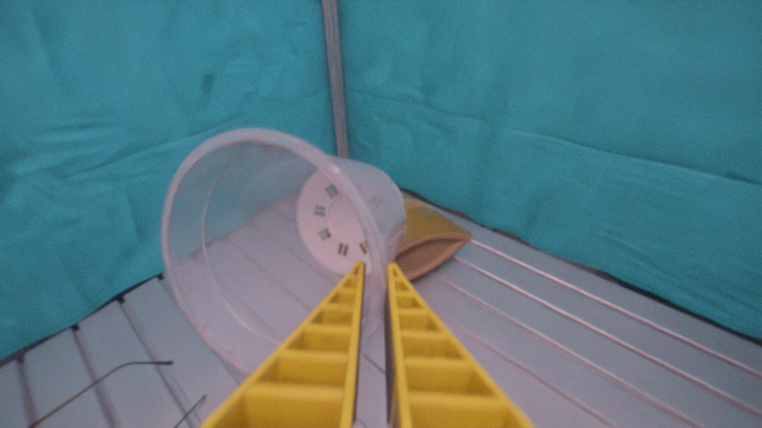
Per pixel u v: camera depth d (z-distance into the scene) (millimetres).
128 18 339
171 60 385
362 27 522
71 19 308
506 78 414
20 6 278
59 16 301
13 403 332
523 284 450
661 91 319
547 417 313
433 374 85
